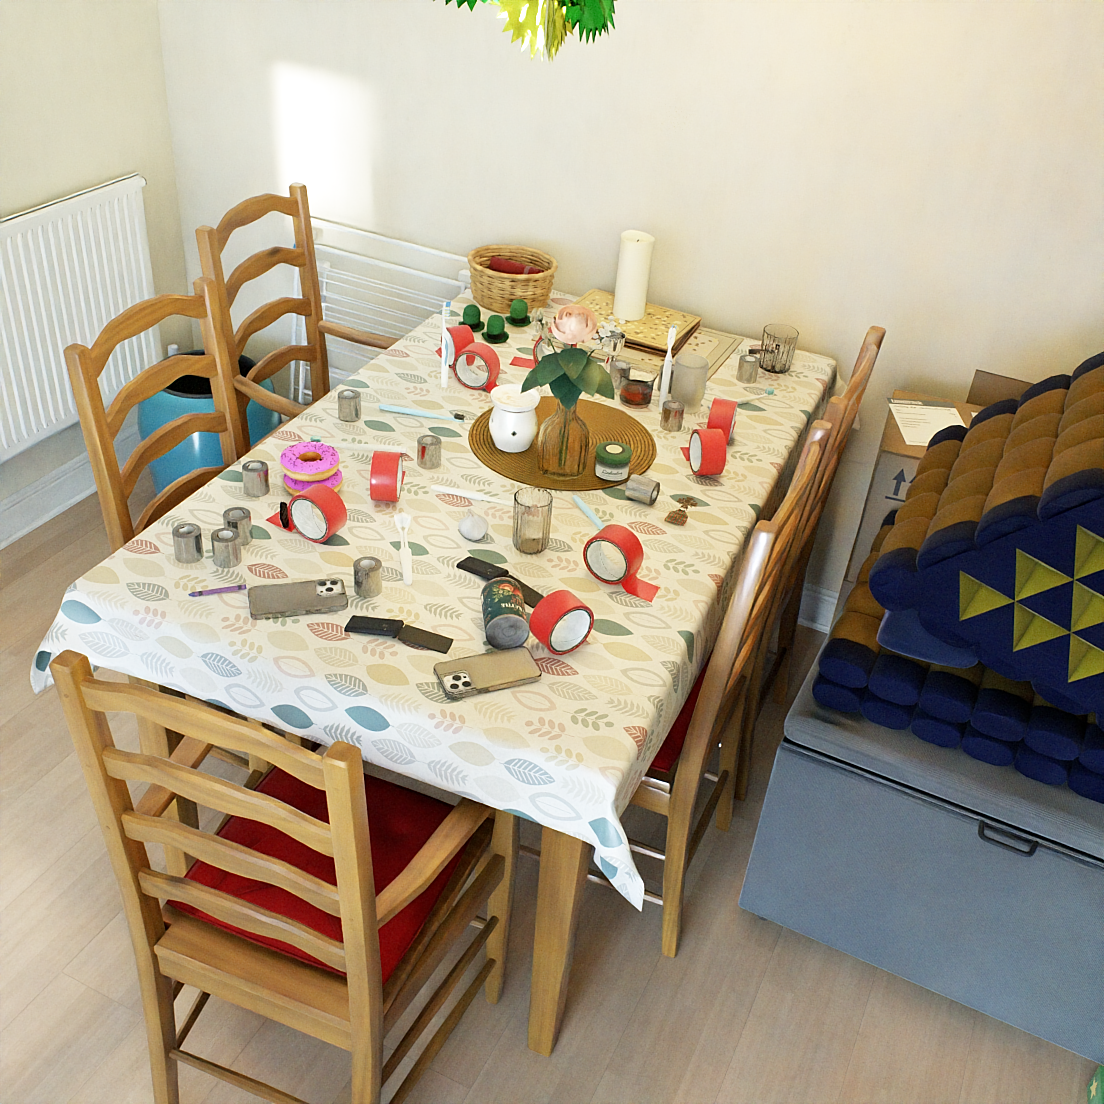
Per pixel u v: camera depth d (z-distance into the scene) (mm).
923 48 2390
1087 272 2465
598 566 1965
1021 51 2317
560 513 2121
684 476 2261
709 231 2780
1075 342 2544
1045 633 1825
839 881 2178
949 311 2629
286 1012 1688
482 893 1881
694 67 2607
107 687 1356
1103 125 2319
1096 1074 2088
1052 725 1908
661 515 2141
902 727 2018
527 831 2518
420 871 1600
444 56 2853
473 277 2819
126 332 2136
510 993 2192
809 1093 2073
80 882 2323
